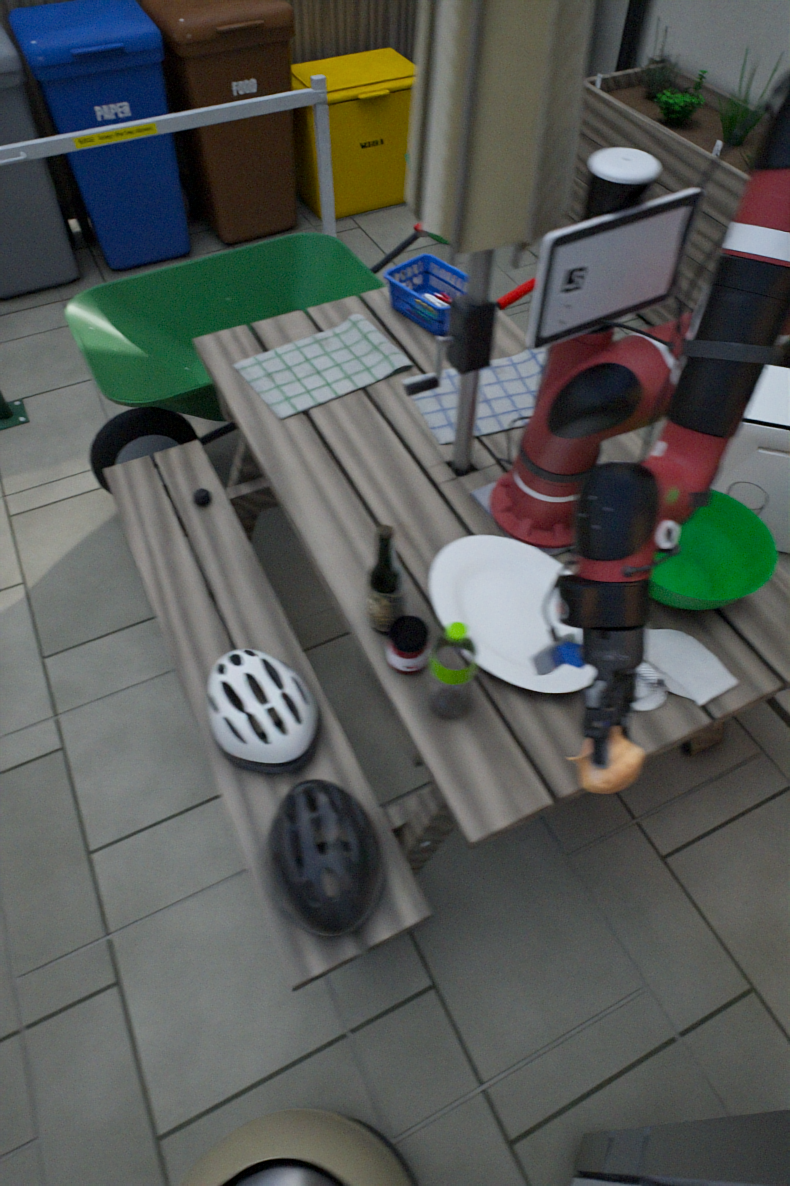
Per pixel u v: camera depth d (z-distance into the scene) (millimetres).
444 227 1001
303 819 1211
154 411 2205
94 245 3439
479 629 1225
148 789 1833
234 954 1605
